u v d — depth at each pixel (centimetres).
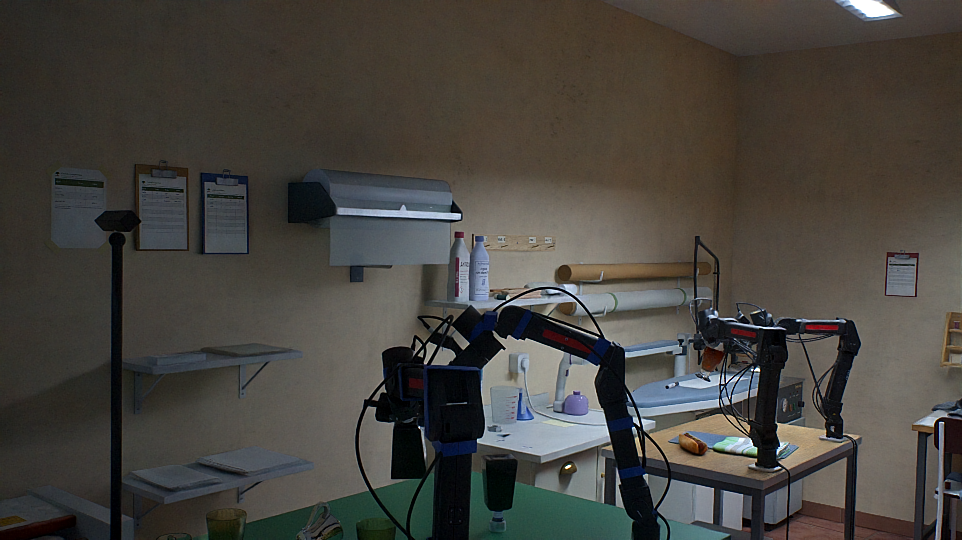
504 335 192.1
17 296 228.2
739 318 340.8
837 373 339.5
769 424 294.4
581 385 433.9
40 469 234.5
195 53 264.5
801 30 485.4
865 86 510.3
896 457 503.5
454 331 351.2
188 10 262.1
